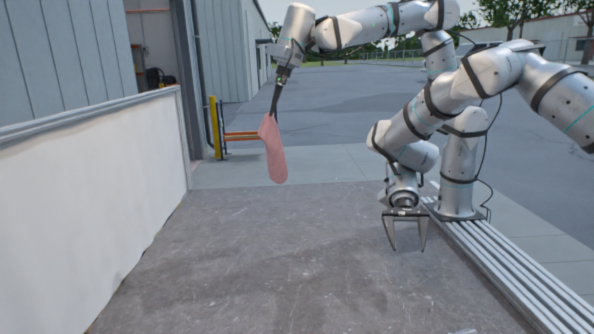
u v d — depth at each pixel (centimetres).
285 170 133.9
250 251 132.5
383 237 138.4
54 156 86.2
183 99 571.5
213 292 109.9
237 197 185.4
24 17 199.9
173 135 179.7
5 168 71.9
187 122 582.2
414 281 111.0
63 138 90.7
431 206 152.9
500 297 102.1
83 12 259.7
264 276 116.8
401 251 128.1
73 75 243.6
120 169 119.9
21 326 74.3
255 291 109.5
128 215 123.4
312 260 124.9
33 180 79.2
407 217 107.1
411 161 111.9
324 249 131.7
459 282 109.5
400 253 126.8
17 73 192.5
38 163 80.8
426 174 476.0
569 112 71.6
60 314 86.2
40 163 81.4
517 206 367.6
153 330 95.2
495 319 93.9
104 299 105.6
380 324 93.9
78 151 97.4
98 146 107.0
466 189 139.6
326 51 121.6
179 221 160.2
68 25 240.7
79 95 249.5
